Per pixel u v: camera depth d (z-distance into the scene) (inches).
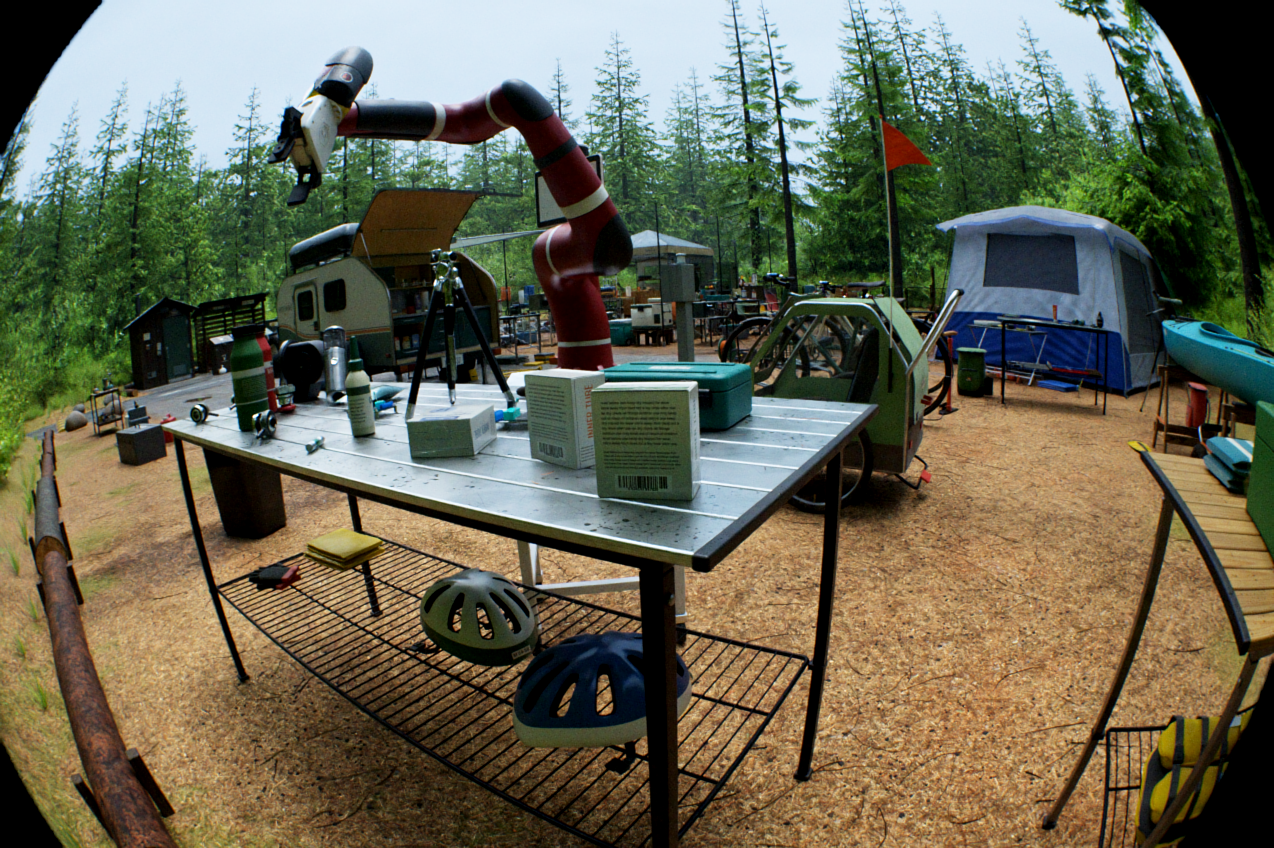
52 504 94.60
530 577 60.94
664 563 18.71
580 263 53.54
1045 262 217.95
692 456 20.82
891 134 78.57
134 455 164.33
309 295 292.01
